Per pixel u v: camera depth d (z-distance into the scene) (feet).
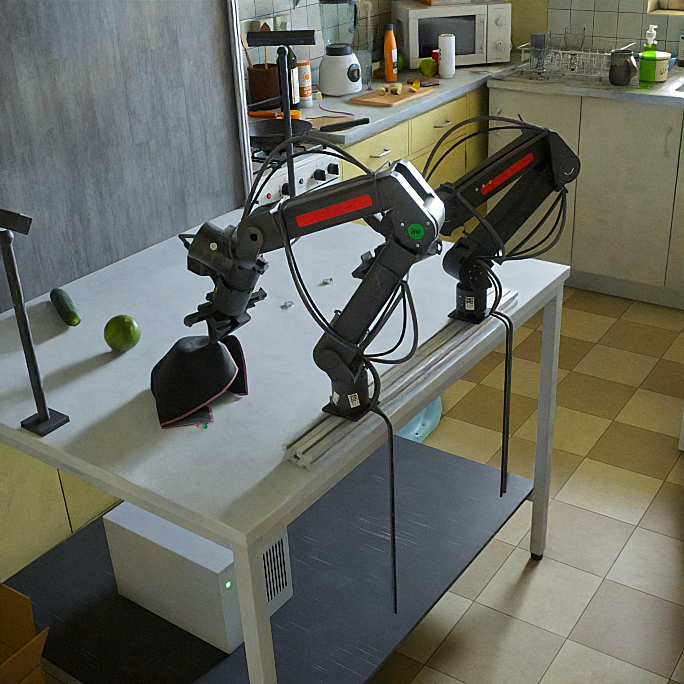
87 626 6.612
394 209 4.355
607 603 7.623
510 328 5.935
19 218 4.564
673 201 11.724
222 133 8.118
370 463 8.282
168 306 6.640
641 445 9.649
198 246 4.768
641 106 11.470
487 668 7.069
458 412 10.404
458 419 10.273
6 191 6.470
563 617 7.509
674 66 12.721
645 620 7.428
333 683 6.050
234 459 4.869
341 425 4.964
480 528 7.401
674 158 11.496
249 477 4.718
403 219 4.366
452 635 7.394
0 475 7.386
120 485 4.794
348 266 7.149
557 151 5.667
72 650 6.408
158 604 6.612
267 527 4.449
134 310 6.606
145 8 7.094
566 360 11.360
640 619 7.441
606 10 13.089
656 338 11.764
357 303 4.691
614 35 13.168
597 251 12.598
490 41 13.037
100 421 5.271
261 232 4.615
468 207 5.464
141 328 6.337
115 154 7.195
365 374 4.977
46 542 7.960
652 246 12.123
